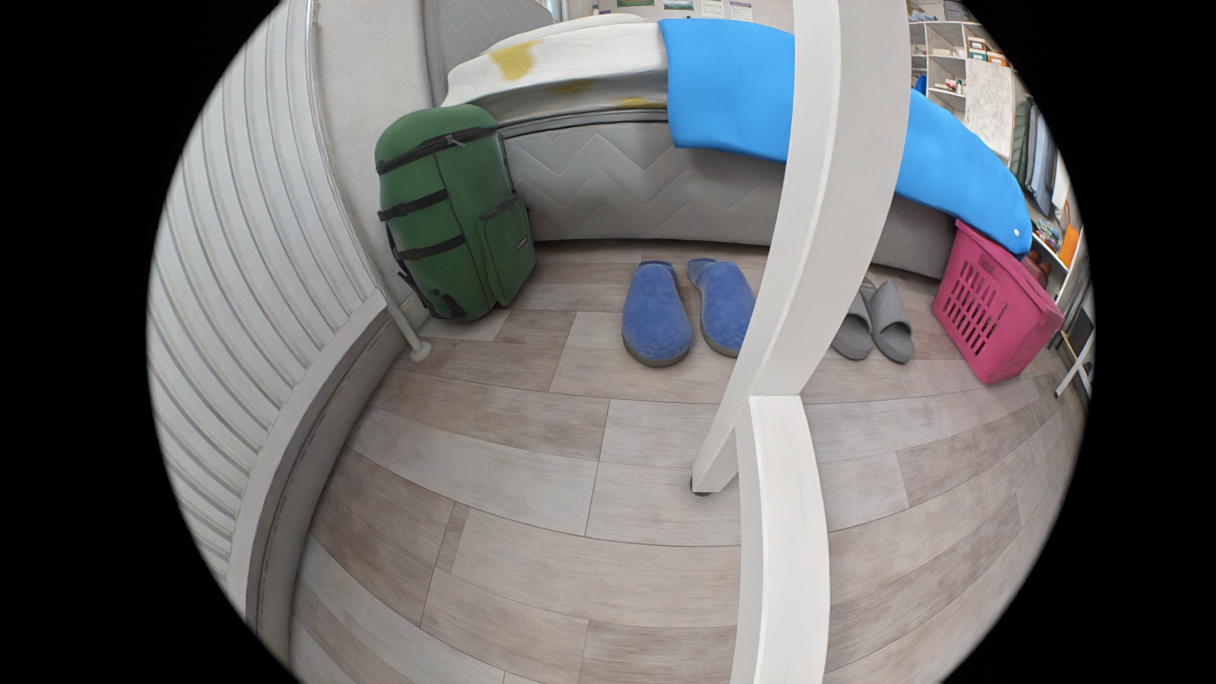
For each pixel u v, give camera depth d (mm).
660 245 725
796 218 81
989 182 210
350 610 117
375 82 254
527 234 567
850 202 62
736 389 156
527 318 531
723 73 322
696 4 1291
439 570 206
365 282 295
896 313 383
